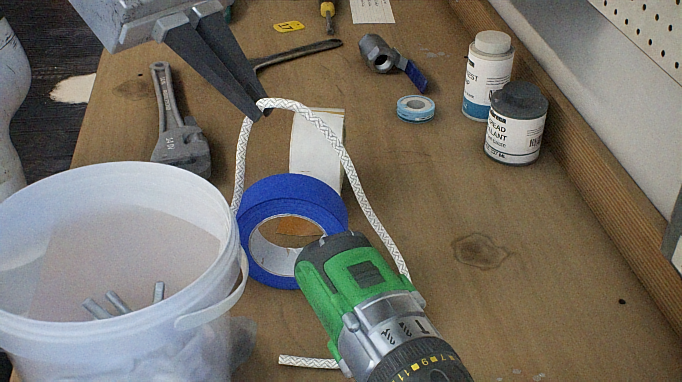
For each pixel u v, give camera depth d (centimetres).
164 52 122.7
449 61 120.9
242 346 70.1
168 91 107.8
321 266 46.6
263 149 98.6
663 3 68.8
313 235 83.9
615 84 84.0
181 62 119.7
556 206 88.8
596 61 88.1
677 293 71.1
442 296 76.0
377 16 135.8
